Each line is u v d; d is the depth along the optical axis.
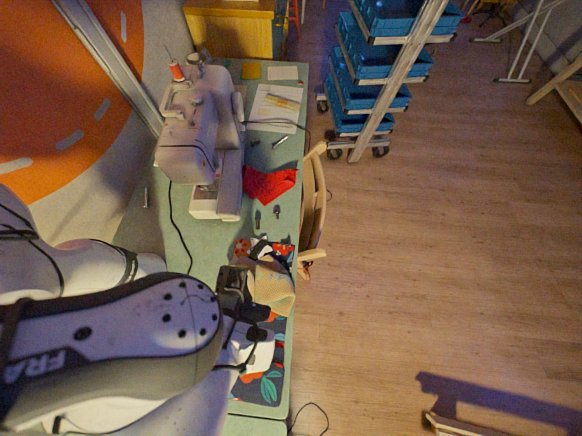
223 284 0.301
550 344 1.133
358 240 1.381
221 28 0.950
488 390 1.047
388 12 0.980
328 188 1.552
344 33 1.183
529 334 1.153
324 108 1.820
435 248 1.359
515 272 1.296
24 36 0.410
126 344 0.123
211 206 0.562
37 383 0.094
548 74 2.154
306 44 2.373
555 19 2.190
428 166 1.643
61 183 0.500
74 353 0.107
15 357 0.095
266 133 0.794
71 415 0.146
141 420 0.174
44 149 0.460
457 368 1.085
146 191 0.673
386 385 1.054
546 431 0.983
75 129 0.521
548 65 2.204
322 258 1.328
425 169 1.630
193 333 0.148
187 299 0.161
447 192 1.542
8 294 0.218
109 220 0.645
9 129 0.401
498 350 1.120
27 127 0.427
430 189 1.552
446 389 1.048
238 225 0.632
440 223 1.435
